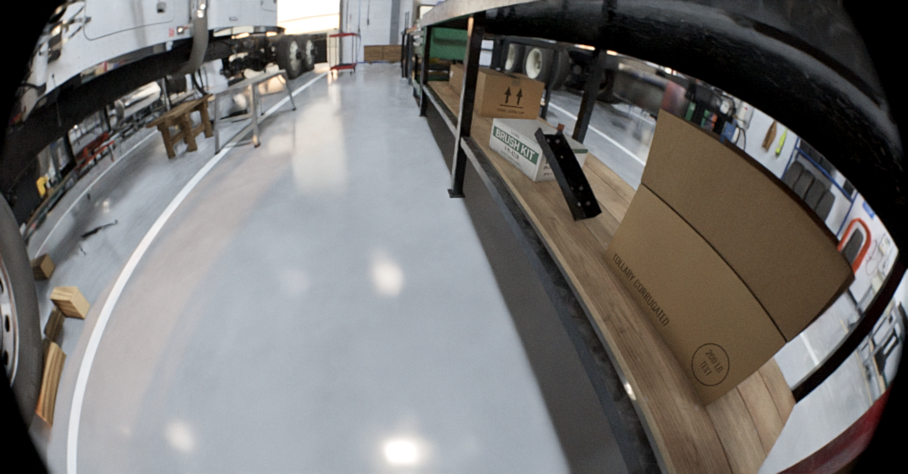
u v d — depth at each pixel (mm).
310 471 470
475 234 1195
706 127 4701
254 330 730
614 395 384
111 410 320
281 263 955
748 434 253
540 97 1385
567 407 660
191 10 1024
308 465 480
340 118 2340
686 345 391
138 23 602
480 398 676
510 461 548
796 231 172
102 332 491
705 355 346
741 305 282
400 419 613
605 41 959
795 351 699
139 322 607
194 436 428
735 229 285
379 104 2786
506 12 1238
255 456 456
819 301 132
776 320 212
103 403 313
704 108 2338
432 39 2164
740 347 276
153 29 800
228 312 755
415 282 964
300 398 608
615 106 5669
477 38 916
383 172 1547
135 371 472
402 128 2167
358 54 7019
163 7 775
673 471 254
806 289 158
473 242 1154
